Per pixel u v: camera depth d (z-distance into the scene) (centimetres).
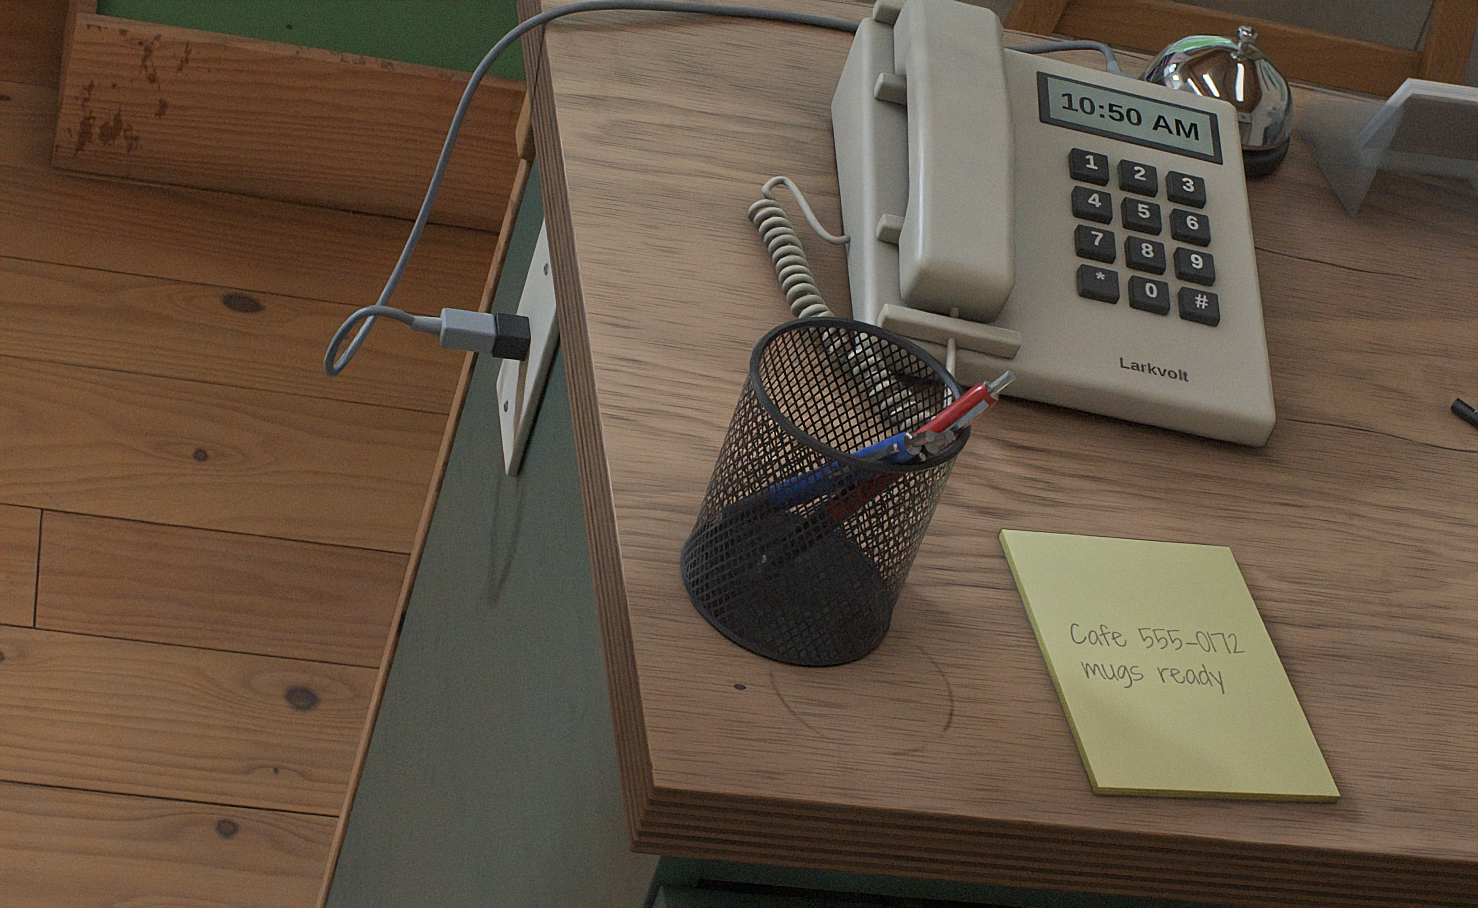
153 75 269.9
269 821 221.1
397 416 261.5
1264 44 277.5
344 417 259.3
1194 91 145.3
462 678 149.0
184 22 272.4
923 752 108.4
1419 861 111.7
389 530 249.7
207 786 222.0
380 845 166.2
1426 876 112.3
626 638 109.6
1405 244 146.7
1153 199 134.0
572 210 128.6
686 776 104.0
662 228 129.4
